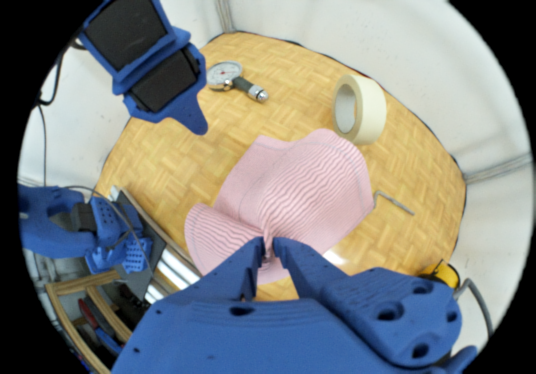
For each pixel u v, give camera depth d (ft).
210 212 0.474
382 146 0.861
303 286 0.166
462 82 0.320
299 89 0.910
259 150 0.709
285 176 0.375
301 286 0.174
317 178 0.369
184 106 0.258
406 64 0.606
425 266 0.748
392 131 0.880
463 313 0.292
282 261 0.249
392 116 0.900
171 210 0.797
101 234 0.298
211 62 0.961
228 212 0.543
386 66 0.759
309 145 0.485
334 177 0.385
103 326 1.013
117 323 1.375
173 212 0.796
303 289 0.167
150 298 0.593
